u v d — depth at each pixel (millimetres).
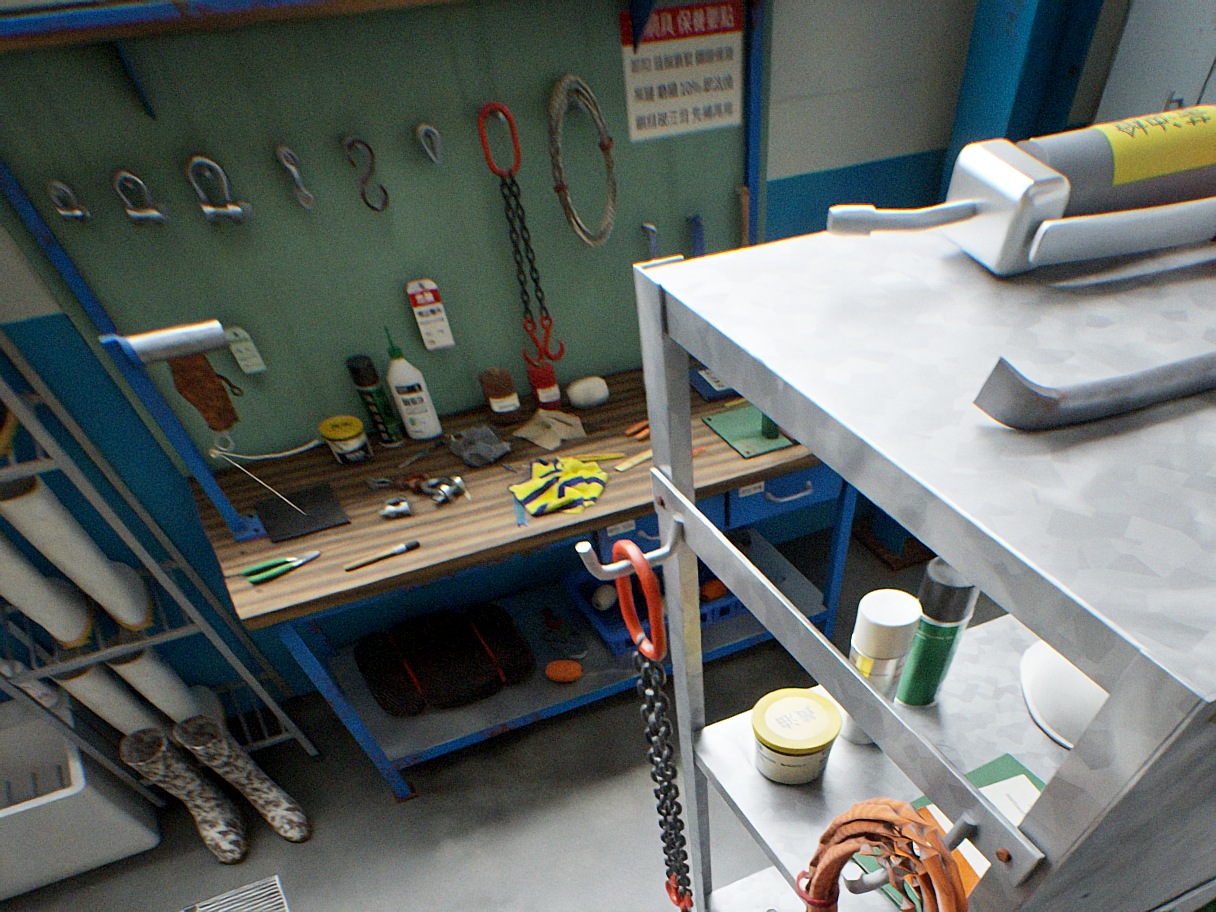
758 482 1920
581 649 2391
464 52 1496
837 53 1791
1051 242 447
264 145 1475
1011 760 898
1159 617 304
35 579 1689
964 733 940
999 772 889
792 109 1841
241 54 1370
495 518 1780
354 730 2027
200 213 1512
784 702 855
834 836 514
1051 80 1826
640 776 2381
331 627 2421
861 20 1760
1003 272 471
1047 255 453
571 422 1973
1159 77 1622
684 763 988
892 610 765
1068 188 440
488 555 1737
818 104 1858
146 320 1605
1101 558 325
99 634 1857
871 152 2001
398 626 2346
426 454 1925
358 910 2125
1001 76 1748
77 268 1496
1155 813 402
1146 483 355
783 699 858
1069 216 471
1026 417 370
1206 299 460
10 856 2033
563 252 1851
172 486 1897
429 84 1510
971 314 451
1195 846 573
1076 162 452
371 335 1810
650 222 1883
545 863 2207
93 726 2217
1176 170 479
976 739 935
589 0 1516
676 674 830
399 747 2217
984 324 444
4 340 1528
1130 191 476
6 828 1956
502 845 2242
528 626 2500
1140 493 351
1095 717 328
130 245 1504
